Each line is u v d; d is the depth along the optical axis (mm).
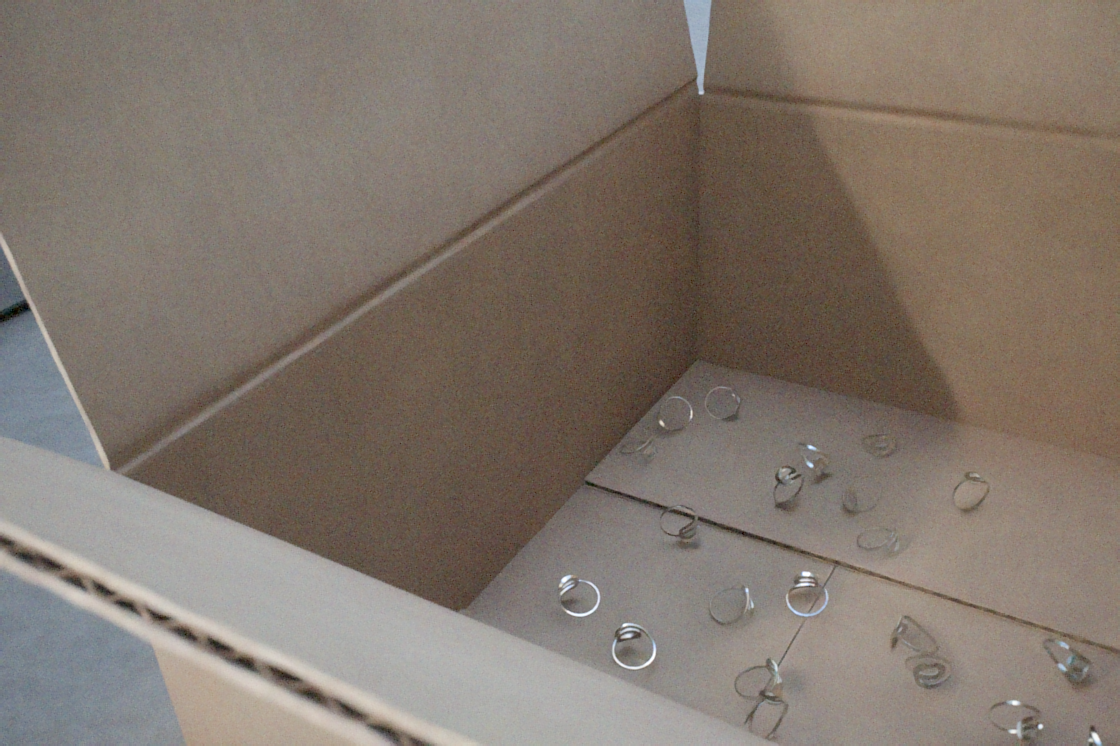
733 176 602
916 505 540
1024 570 495
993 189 531
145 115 313
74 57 295
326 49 368
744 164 595
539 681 155
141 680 477
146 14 312
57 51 291
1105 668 448
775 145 580
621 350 579
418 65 405
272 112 351
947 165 537
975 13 509
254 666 99
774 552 521
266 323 351
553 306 504
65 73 293
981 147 524
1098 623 464
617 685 203
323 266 370
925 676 438
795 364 638
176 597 104
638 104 534
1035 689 441
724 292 641
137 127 311
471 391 461
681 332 644
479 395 467
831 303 607
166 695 468
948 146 533
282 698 92
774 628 478
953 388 592
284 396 362
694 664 462
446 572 477
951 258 558
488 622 485
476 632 204
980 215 540
